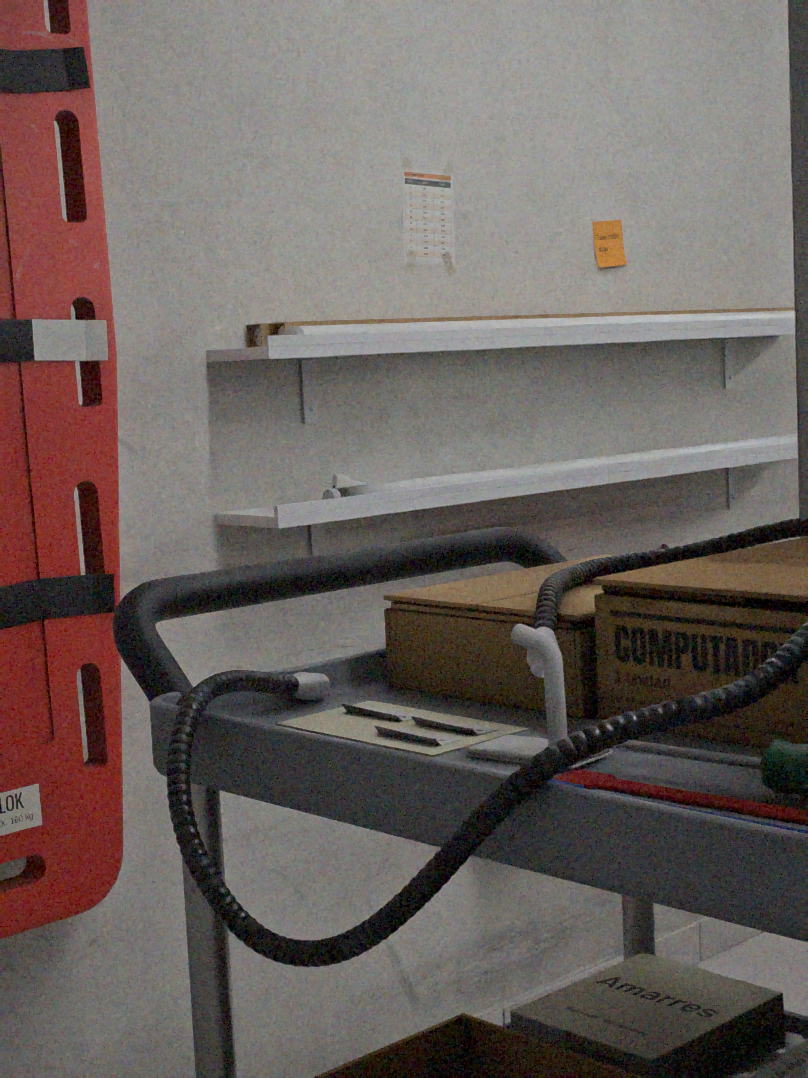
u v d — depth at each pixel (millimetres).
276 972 2388
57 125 2085
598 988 1054
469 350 2600
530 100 2670
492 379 2639
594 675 874
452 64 2548
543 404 2723
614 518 2859
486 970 2689
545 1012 1020
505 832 685
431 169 2528
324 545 2409
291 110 2338
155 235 2192
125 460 2175
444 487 2387
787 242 3173
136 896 2217
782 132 3146
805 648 703
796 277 1039
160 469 2213
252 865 2350
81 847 2033
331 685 960
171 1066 2269
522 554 1142
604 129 2796
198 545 2261
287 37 2328
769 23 3102
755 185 3095
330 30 2380
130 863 2208
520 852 680
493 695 915
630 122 2842
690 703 673
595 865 651
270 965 2380
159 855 2240
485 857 697
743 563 880
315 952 708
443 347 2373
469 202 2586
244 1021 2352
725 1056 995
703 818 611
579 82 2748
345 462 2435
